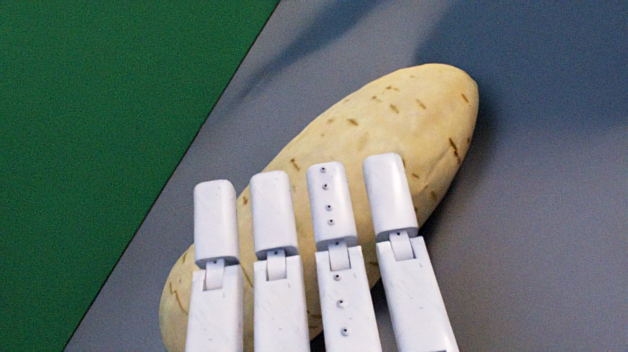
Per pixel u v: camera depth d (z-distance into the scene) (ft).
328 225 0.547
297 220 0.678
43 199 1.469
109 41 1.406
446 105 0.701
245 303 0.717
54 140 1.428
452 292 0.709
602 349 0.547
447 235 0.756
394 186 0.561
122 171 1.546
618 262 0.572
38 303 1.567
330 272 0.514
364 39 1.145
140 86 1.485
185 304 0.761
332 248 0.543
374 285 0.817
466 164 0.786
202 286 0.523
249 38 1.584
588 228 0.612
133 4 1.402
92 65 1.407
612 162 0.624
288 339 0.467
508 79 0.798
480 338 0.651
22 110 1.366
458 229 0.746
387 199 0.555
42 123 1.400
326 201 0.560
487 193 0.736
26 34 1.311
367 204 0.667
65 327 1.634
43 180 1.451
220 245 0.548
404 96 0.699
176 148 1.598
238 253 0.565
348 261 0.530
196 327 0.488
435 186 0.698
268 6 1.577
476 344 0.651
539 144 0.709
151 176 1.593
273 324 0.480
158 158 1.583
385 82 0.732
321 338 0.851
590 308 0.572
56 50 1.355
